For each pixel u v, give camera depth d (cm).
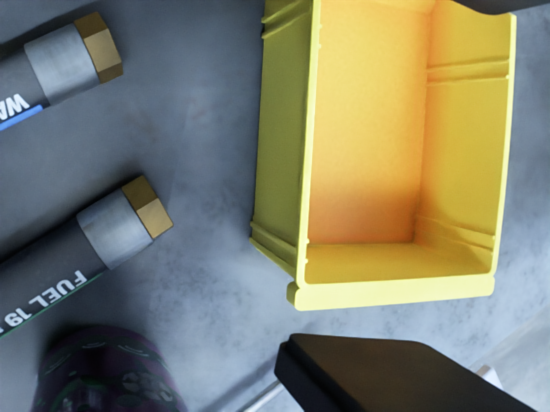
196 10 25.3
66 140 24.1
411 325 32.3
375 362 8.2
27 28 22.8
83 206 24.8
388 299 22.9
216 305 27.8
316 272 23.5
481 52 25.3
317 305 21.8
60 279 22.2
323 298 21.8
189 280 27.1
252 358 28.9
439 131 28.7
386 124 29.2
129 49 24.5
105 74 22.5
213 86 26.1
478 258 25.7
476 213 25.9
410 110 29.6
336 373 7.5
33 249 22.3
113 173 25.1
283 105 23.5
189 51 25.5
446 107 28.1
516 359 159.9
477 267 25.6
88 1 23.5
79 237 22.4
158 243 26.4
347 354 8.4
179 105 25.7
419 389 7.4
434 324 32.9
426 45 29.4
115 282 25.9
